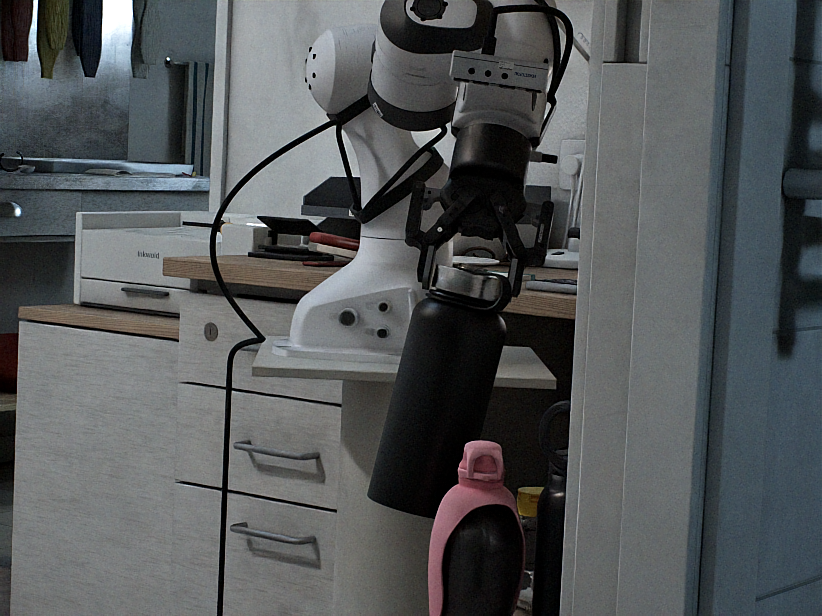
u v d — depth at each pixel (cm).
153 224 354.2
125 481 323.1
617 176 143.8
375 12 353.2
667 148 139.9
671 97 139.6
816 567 157.5
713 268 139.6
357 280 233.2
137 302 333.3
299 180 365.0
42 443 334.3
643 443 142.0
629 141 143.1
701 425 140.1
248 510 291.4
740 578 143.9
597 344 145.4
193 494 297.7
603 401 145.2
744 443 142.6
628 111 143.1
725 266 139.5
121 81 572.6
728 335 139.6
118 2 568.9
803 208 150.1
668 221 140.1
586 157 145.9
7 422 549.4
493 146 191.7
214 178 375.4
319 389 282.6
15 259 546.6
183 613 299.9
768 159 141.7
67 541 331.6
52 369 332.2
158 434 318.4
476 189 192.7
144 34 554.0
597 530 146.0
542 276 292.0
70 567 331.5
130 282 334.3
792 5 142.6
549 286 261.0
